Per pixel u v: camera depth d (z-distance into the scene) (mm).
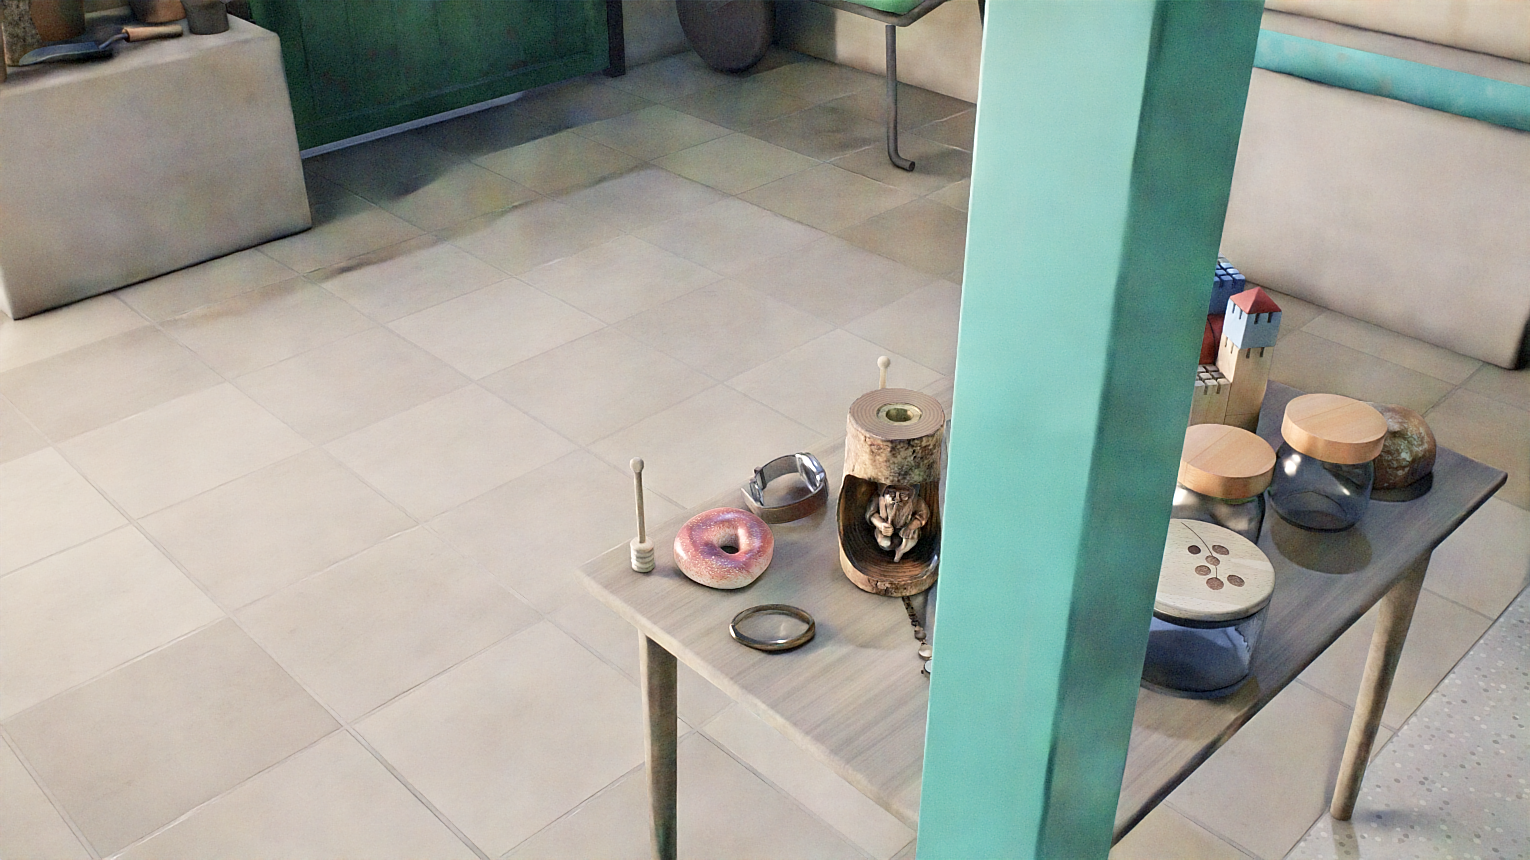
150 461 2215
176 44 2704
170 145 2702
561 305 2689
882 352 2532
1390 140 2480
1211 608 1040
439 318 2641
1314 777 1642
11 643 1839
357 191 3179
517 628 1868
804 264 2852
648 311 2669
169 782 1629
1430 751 1678
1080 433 602
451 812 1591
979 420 642
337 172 3279
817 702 1078
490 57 3628
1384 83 2850
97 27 2803
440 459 2222
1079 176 554
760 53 3805
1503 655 1828
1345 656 1825
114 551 2012
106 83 2576
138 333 2585
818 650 1130
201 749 1675
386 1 3362
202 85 2703
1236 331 1276
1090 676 685
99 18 2859
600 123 3576
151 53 2653
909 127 3557
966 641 705
